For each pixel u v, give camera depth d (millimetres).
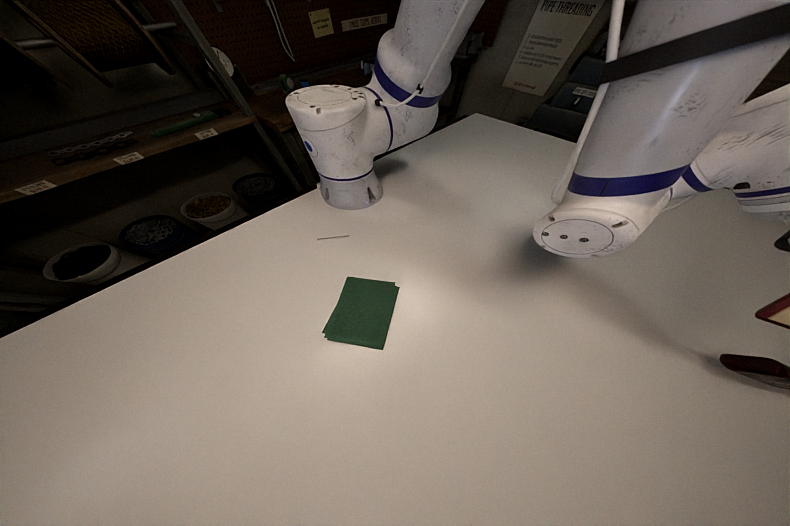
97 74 639
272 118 884
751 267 495
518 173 685
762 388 362
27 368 370
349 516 279
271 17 967
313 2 1024
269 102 968
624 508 284
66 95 775
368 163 482
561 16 1074
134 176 1061
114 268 1032
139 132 815
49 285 1155
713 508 285
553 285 466
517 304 441
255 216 577
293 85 1020
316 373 369
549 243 272
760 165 194
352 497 288
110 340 396
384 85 376
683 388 361
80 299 443
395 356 385
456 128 843
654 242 534
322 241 528
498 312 431
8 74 559
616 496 290
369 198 595
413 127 465
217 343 395
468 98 1642
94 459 307
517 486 295
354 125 376
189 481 295
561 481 298
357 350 390
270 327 412
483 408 344
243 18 914
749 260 506
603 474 302
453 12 269
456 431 327
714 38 115
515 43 1251
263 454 311
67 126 744
